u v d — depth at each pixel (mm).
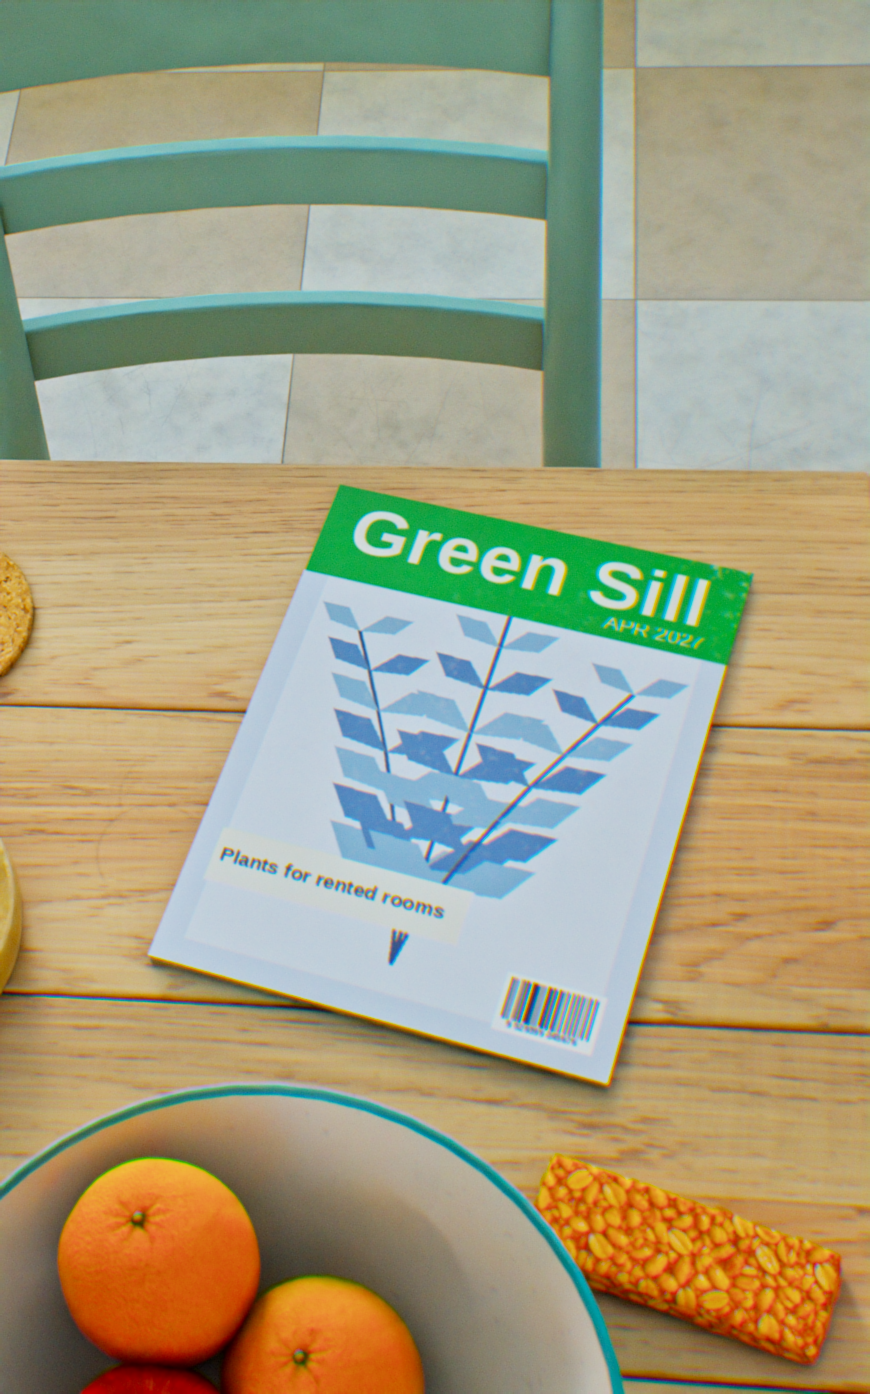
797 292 2385
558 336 1525
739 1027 1135
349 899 1189
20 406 1600
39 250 2535
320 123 2599
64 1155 1041
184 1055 1156
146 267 2504
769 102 2542
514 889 1183
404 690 1257
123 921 1202
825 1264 1049
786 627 1259
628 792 1207
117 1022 1170
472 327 1564
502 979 1155
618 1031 1133
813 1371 1037
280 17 1450
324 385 2384
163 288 2484
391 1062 1142
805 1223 1075
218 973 1174
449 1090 1131
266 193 1530
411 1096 1131
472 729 1239
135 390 2407
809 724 1224
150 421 2382
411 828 1209
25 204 1531
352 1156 1046
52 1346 1045
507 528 1310
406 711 1249
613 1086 1123
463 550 1305
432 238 2483
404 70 2632
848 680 1236
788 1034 1128
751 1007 1138
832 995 1137
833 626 1256
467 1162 1016
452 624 1278
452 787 1220
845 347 2338
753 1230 1061
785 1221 1077
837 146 2494
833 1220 1075
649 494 1319
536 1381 1002
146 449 2361
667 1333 1054
